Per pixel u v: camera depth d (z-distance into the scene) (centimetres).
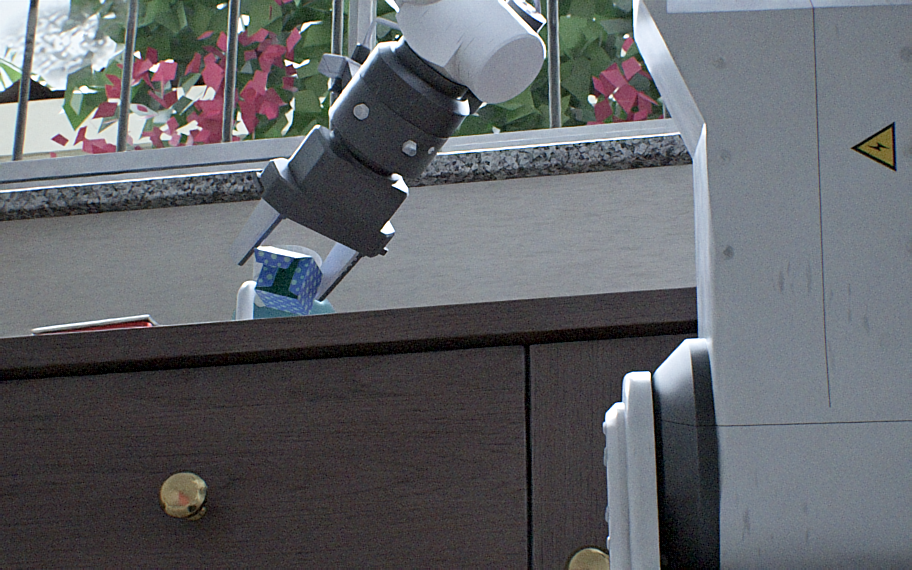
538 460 129.2
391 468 130.7
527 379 133.2
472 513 128.4
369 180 154.0
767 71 92.6
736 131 92.6
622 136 187.8
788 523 90.8
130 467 134.0
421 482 129.9
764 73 92.6
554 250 182.4
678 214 181.8
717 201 92.7
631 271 180.2
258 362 136.6
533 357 132.4
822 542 91.0
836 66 92.4
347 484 130.7
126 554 131.3
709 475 91.1
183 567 130.2
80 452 135.1
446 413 131.7
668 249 180.5
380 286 183.9
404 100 149.9
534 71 150.5
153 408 135.6
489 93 149.2
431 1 143.7
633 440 93.5
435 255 184.3
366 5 199.8
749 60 92.6
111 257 190.2
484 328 132.6
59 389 137.4
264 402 134.3
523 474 129.0
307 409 133.6
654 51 97.5
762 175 92.6
